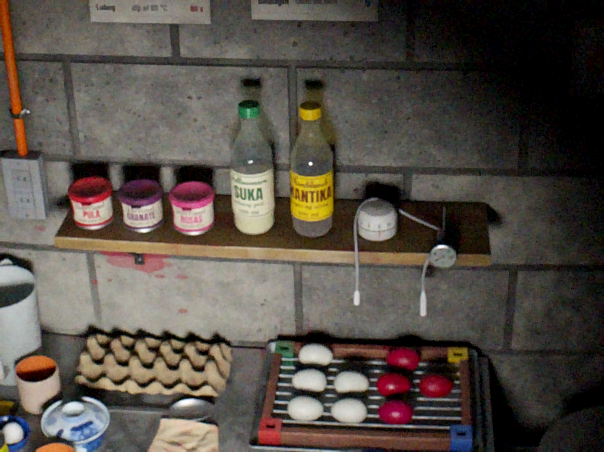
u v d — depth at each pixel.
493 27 1.734
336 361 1.900
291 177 1.731
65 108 1.860
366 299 1.943
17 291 1.936
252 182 1.720
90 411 1.719
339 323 1.968
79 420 1.691
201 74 1.811
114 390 1.872
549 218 1.849
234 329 1.995
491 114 1.789
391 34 1.755
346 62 1.785
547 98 1.769
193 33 1.786
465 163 1.825
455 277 1.909
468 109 1.789
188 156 1.870
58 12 1.796
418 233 1.757
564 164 1.810
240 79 1.808
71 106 1.864
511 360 1.966
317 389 1.799
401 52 1.765
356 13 1.742
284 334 1.988
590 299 1.902
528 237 1.866
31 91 1.855
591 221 1.844
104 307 2.007
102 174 1.900
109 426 1.779
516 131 1.795
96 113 1.858
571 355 1.952
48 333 2.046
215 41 1.788
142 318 2.007
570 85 1.752
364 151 1.834
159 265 1.956
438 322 1.948
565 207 1.838
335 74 1.789
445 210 1.824
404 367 1.851
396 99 1.795
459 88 1.777
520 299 1.914
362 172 1.851
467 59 1.758
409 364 1.849
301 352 1.878
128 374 1.887
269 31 1.773
